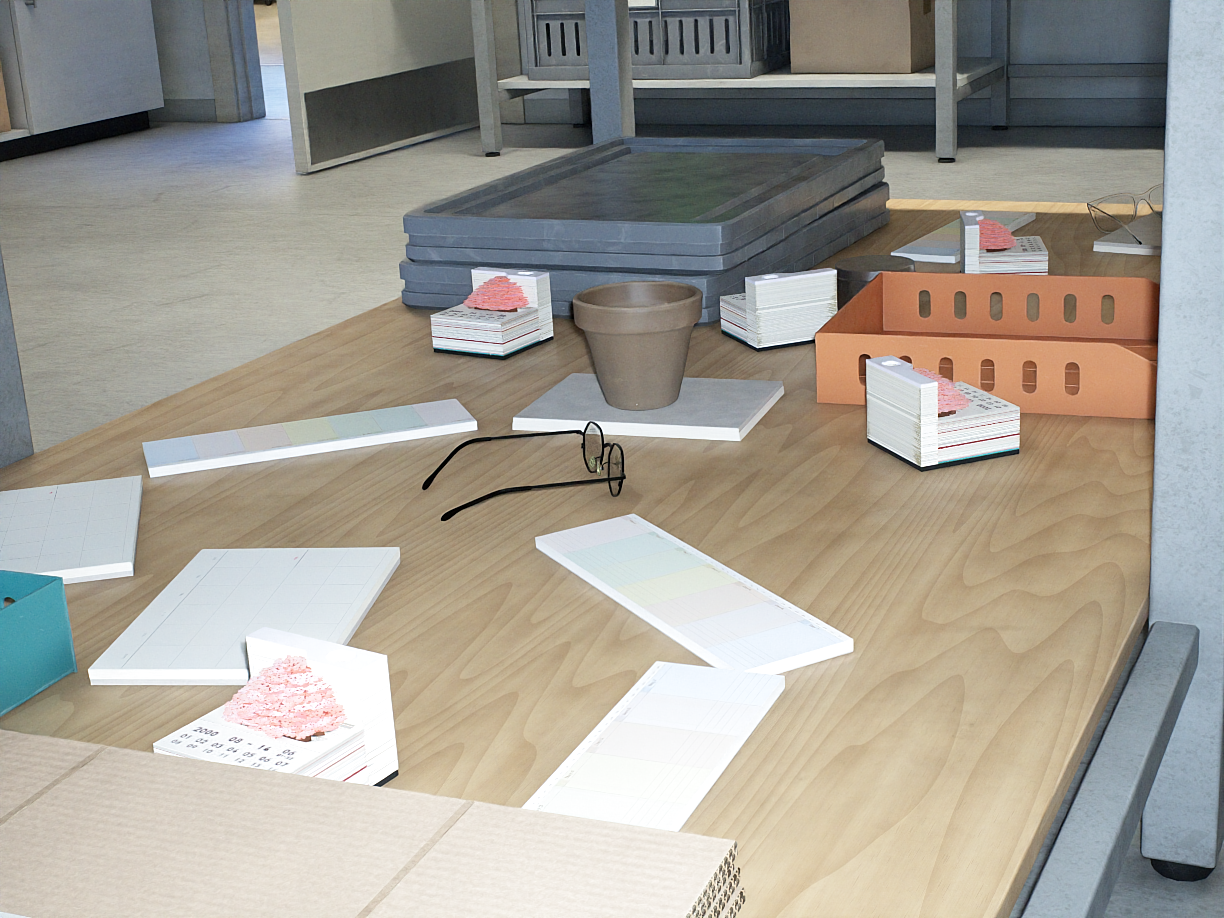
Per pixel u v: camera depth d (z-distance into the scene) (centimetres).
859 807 94.6
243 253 359.9
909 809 94.1
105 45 533.8
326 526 140.7
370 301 312.2
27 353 290.1
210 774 86.5
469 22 509.7
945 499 138.6
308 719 96.5
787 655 111.0
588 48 267.7
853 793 96.0
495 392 174.4
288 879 77.0
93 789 85.7
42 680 113.8
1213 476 115.0
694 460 151.1
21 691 112.1
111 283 339.1
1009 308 181.9
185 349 286.7
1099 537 129.3
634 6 447.8
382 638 119.2
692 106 499.9
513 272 191.7
